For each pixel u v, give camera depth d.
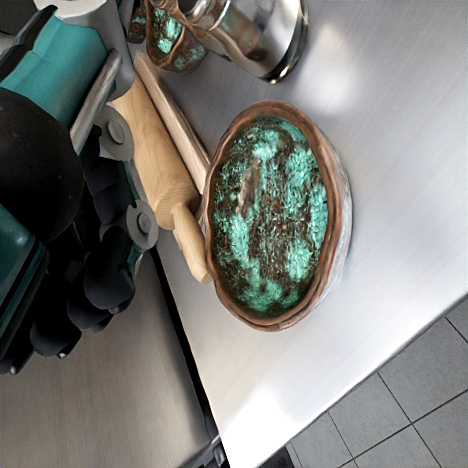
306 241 0.180
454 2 0.123
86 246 0.058
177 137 0.295
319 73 0.178
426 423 0.828
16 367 0.051
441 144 0.127
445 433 0.791
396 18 0.142
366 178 0.155
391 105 0.144
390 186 0.145
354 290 0.160
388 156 0.145
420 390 0.840
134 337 0.321
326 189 0.133
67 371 0.262
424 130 0.132
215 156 0.208
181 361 0.334
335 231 0.129
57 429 0.231
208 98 0.283
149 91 0.358
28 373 0.245
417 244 0.135
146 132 0.289
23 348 0.052
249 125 0.185
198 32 0.210
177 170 0.259
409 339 0.138
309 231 0.178
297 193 0.186
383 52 0.147
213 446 0.380
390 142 0.144
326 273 0.131
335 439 1.067
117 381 0.280
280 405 0.206
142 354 0.313
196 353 0.304
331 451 1.081
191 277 0.313
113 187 0.050
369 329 0.154
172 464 0.259
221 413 0.267
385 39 0.146
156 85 0.341
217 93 0.270
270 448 0.215
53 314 0.052
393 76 0.143
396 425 0.894
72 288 0.051
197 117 0.301
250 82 0.232
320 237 0.172
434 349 0.811
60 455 0.222
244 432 0.240
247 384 0.236
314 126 0.139
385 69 0.146
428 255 0.131
